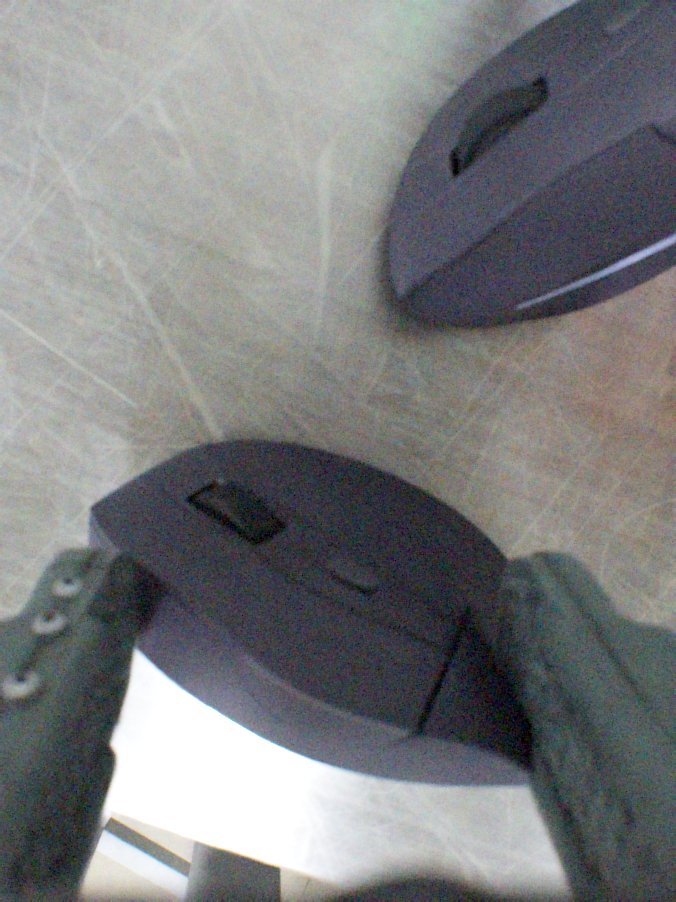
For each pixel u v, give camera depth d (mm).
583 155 108
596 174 109
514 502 172
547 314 159
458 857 180
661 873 67
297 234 163
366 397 167
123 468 166
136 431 165
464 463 170
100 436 165
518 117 118
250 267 163
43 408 163
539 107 117
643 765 69
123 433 165
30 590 167
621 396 171
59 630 86
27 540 166
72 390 163
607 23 112
